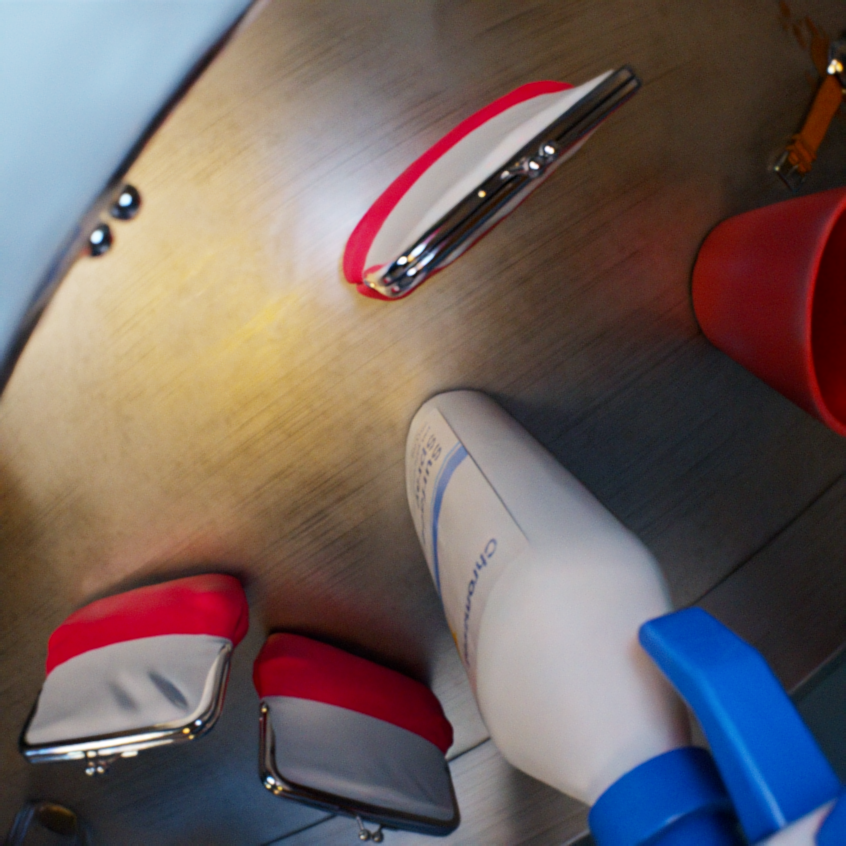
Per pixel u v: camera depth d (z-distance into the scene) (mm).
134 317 227
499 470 172
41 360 224
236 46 198
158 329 231
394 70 213
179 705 189
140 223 215
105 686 199
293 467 261
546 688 115
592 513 142
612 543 128
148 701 191
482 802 300
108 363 231
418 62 213
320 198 226
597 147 237
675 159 244
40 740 180
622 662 110
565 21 215
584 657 112
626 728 102
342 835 327
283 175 220
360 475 268
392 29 207
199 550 266
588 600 118
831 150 254
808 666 246
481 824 286
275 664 255
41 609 262
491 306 253
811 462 318
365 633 297
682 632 86
